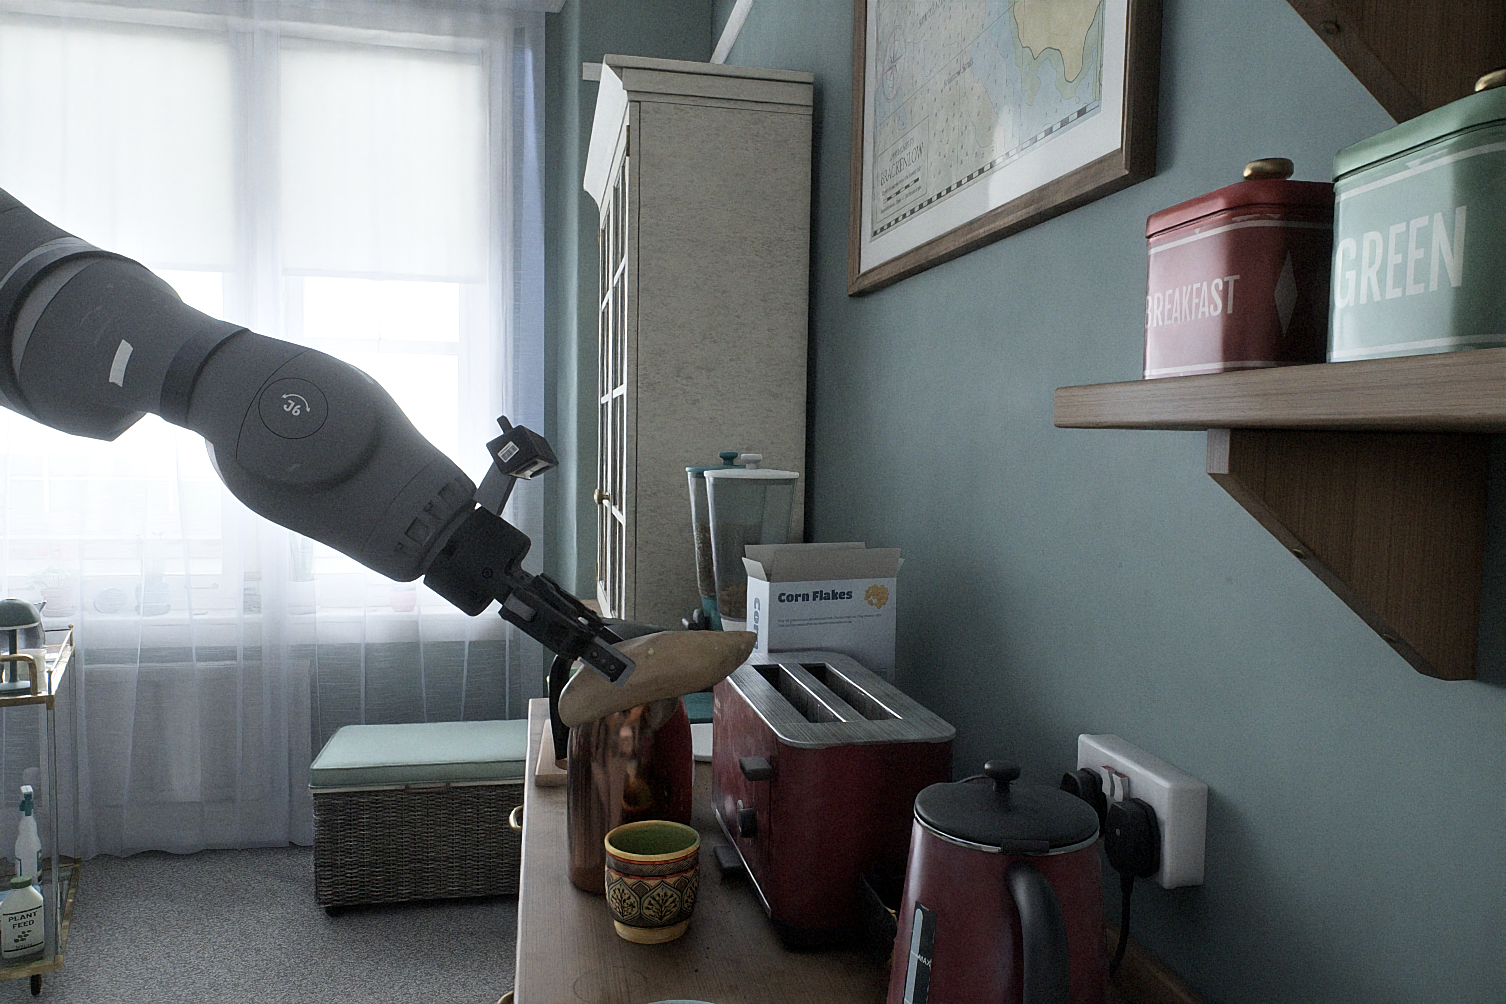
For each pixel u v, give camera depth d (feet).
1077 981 2.101
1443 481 1.878
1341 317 1.600
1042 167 3.536
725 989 2.877
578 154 10.632
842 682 3.912
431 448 2.584
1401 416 1.291
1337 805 2.267
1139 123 2.929
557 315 11.620
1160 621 2.918
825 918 3.076
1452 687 1.981
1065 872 2.099
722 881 3.575
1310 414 1.442
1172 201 2.869
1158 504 2.929
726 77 6.315
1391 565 1.869
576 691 2.543
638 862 3.073
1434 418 1.244
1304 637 2.367
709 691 6.544
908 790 3.107
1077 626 3.370
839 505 6.078
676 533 6.472
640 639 2.669
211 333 2.321
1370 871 2.176
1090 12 3.243
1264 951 2.494
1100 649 3.231
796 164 6.459
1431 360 1.247
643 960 3.027
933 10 4.551
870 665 4.592
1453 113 1.374
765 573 4.613
